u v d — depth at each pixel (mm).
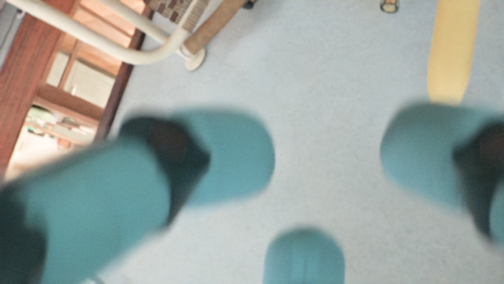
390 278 399
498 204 51
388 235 416
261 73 617
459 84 160
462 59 160
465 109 66
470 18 164
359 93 498
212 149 68
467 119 63
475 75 412
